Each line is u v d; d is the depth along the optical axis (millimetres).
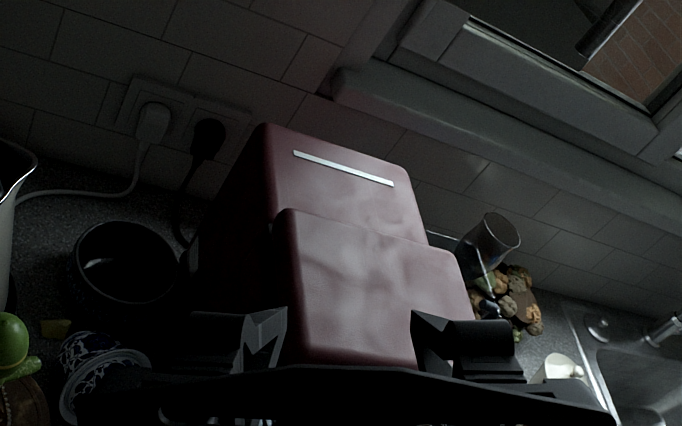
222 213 678
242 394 168
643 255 1179
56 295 686
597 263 1173
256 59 744
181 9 680
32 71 704
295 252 509
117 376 185
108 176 839
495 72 861
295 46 739
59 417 600
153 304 666
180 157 838
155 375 187
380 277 540
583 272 1188
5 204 490
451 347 213
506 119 940
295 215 536
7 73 700
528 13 382
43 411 487
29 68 701
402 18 803
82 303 651
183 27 697
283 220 532
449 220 1015
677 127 990
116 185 836
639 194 1042
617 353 1218
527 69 864
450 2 370
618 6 338
